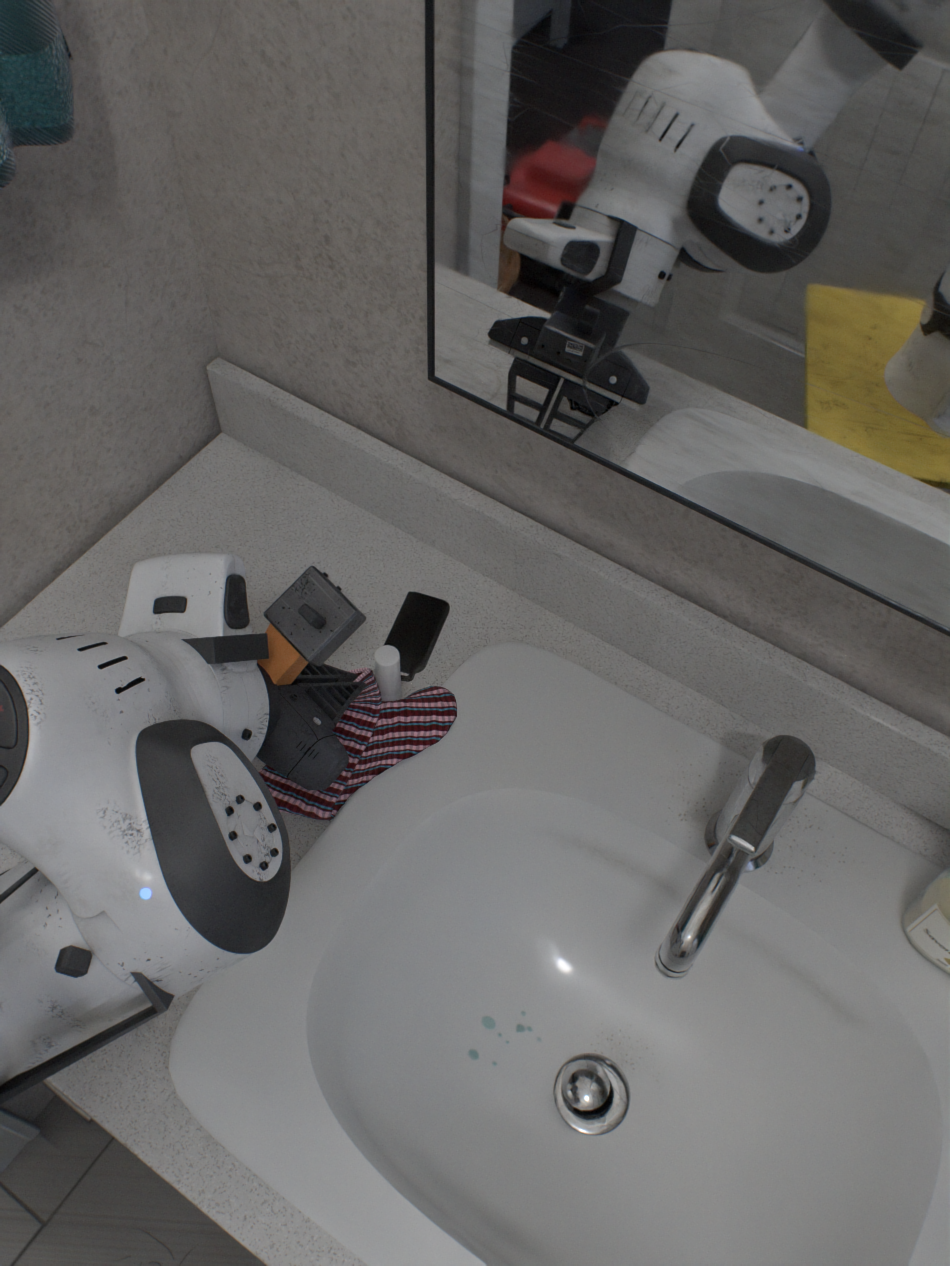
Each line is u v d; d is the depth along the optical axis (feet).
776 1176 2.532
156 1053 2.305
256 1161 2.154
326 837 2.561
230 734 1.783
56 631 2.927
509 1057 2.741
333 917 2.449
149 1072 2.282
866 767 2.666
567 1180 2.571
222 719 1.754
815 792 2.708
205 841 1.457
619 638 2.898
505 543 2.892
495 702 2.789
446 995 2.775
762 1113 2.644
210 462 3.301
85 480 2.988
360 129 2.260
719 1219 2.513
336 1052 2.461
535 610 3.010
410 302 2.560
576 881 2.837
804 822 2.616
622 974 2.840
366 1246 2.073
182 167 2.695
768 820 2.085
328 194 2.458
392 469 2.956
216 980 2.360
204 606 1.839
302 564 3.082
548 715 2.771
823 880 2.531
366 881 2.501
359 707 2.747
